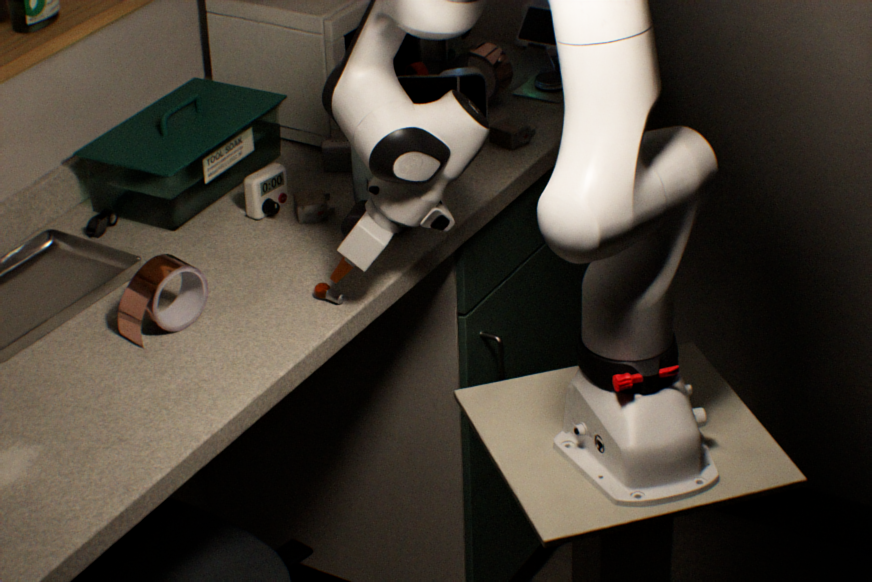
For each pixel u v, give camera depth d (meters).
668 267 2.091
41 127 2.673
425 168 2.292
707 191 2.096
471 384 2.860
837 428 3.276
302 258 2.585
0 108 2.583
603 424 2.134
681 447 2.113
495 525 3.072
